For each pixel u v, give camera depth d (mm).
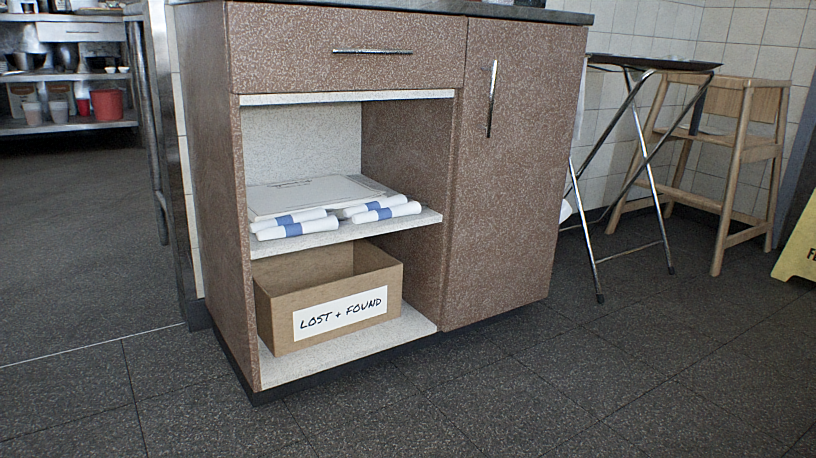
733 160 1861
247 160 1343
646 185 2152
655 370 1369
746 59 2227
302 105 1378
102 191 2596
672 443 1114
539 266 1468
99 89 3835
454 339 1475
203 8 910
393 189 1406
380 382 1278
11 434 1041
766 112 2065
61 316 1481
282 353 1181
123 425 1091
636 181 2192
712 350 1469
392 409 1188
